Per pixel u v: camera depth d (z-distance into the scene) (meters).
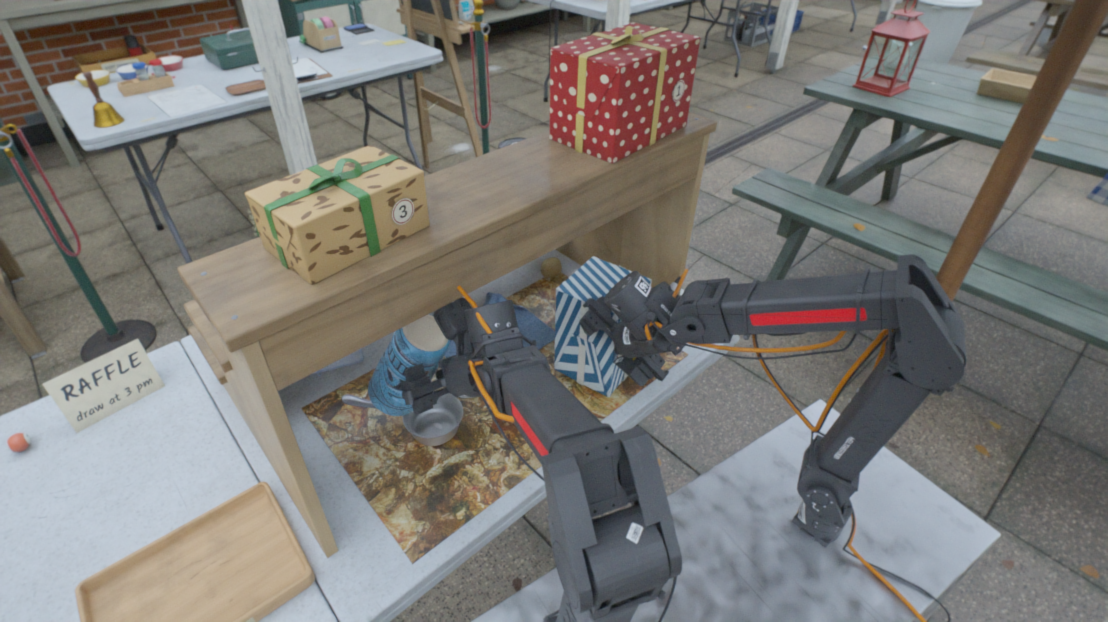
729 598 0.788
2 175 3.344
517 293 1.315
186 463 0.972
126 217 3.077
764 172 2.415
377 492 0.921
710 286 0.763
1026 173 3.338
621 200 0.918
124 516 0.898
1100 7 0.796
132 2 3.394
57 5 3.172
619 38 0.847
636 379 0.918
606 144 0.860
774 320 0.693
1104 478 1.775
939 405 2.008
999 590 1.519
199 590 0.803
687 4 6.691
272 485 0.937
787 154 3.572
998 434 1.909
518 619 0.770
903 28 2.132
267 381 0.634
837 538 0.852
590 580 0.436
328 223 0.626
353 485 0.935
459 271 0.752
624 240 1.249
